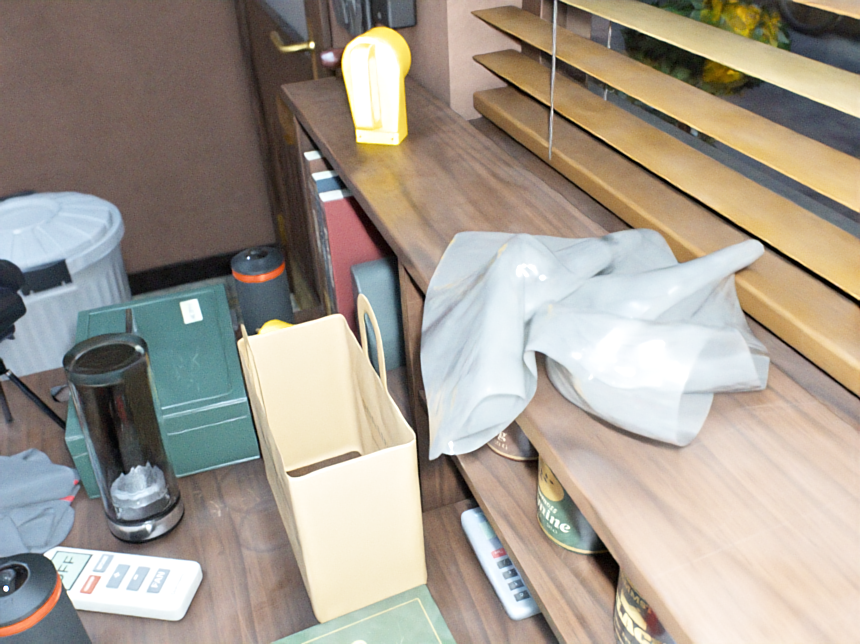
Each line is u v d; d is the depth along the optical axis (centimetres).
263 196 274.1
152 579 72.0
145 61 238.9
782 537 35.4
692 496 37.7
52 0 222.4
